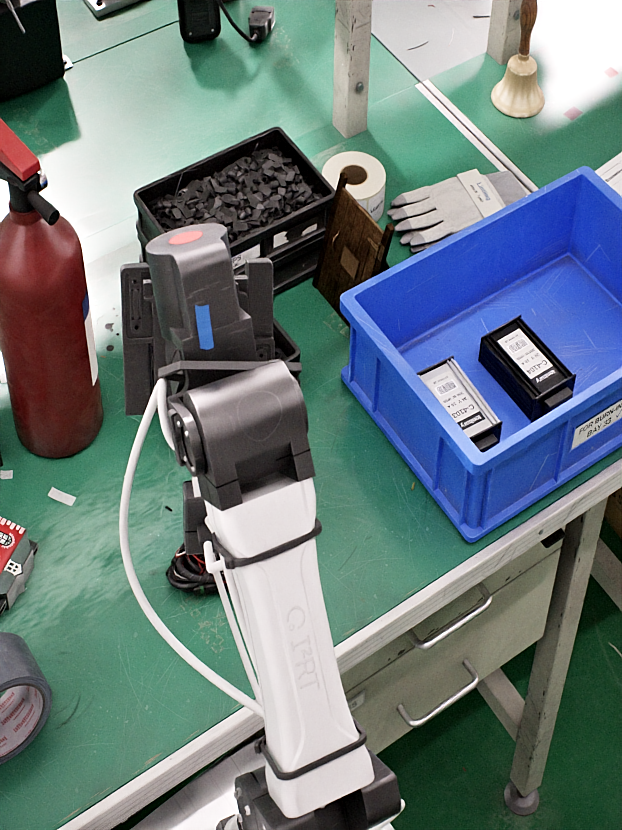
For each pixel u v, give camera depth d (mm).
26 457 1518
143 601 918
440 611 1572
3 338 1416
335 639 1372
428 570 1427
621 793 2167
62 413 1470
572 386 1555
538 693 1941
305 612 825
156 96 1944
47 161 1849
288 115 1919
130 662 1352
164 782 1289
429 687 1671
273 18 2047
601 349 1623
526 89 1908
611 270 1664
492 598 1638
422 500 1486
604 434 1505
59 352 1414
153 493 1488
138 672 1345
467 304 1658
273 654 823
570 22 2072
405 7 2095
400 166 1849
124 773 1276
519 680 2295
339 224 1633
